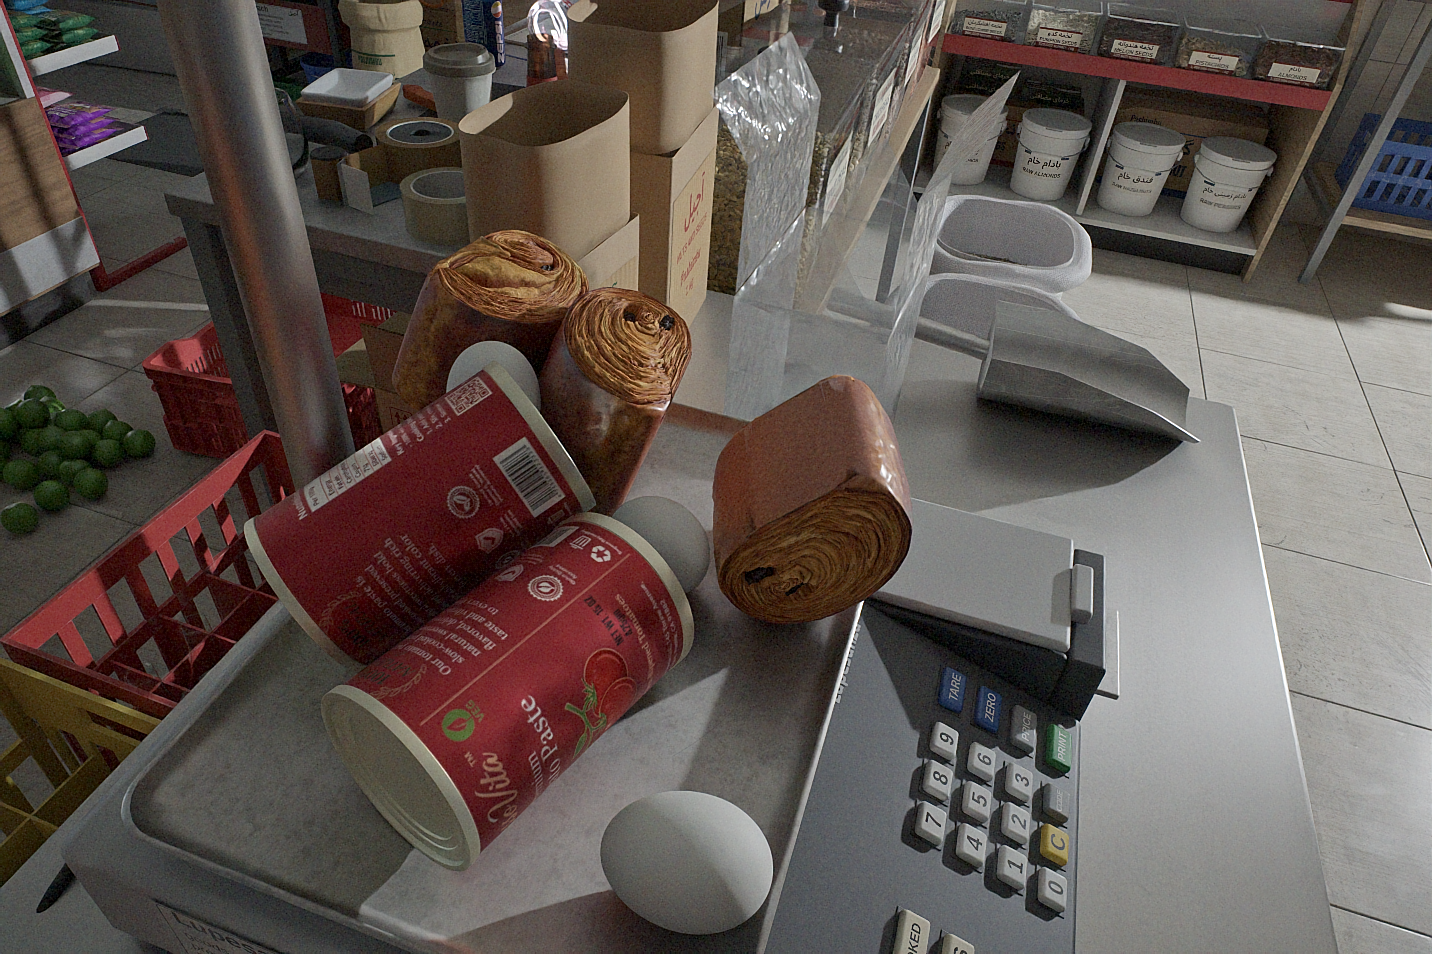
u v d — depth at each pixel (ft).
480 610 1.037
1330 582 6.076
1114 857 1.423
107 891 1.112
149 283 8.040
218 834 1.062
